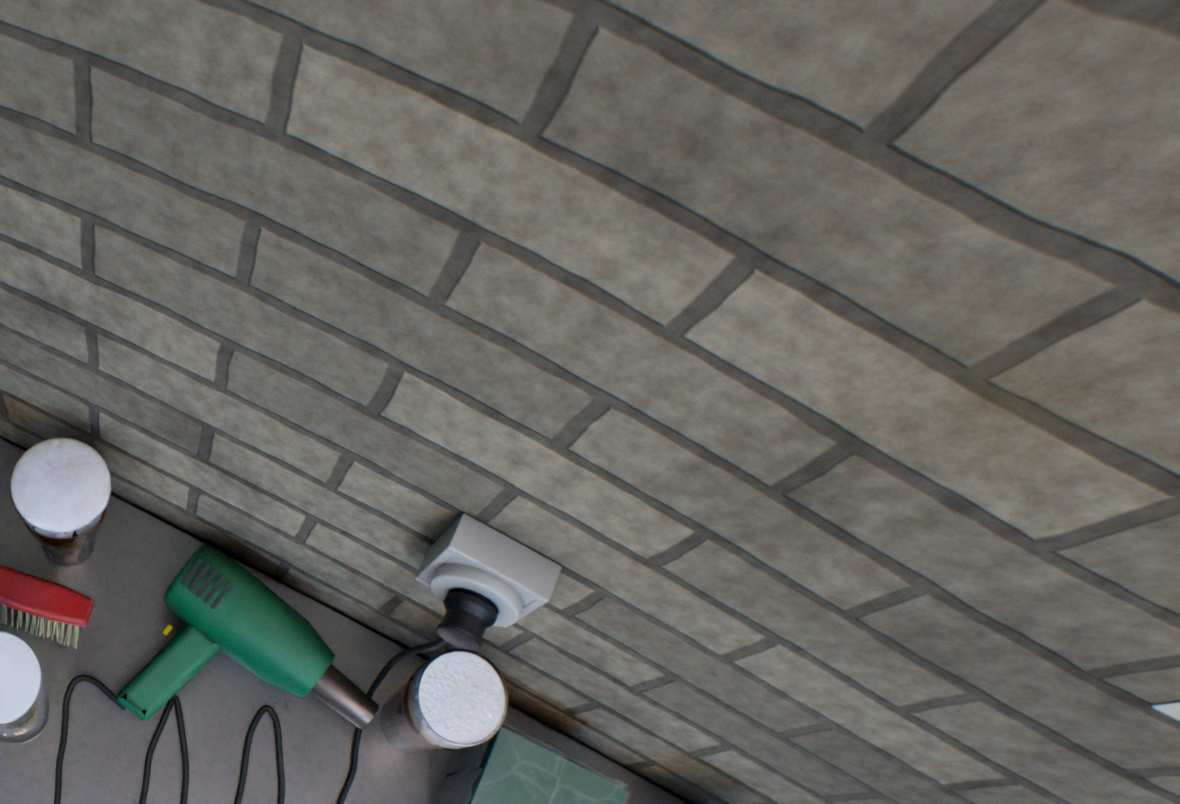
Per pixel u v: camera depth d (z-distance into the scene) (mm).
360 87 389
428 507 703
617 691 808
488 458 601
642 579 625
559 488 586
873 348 355
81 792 949
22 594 935
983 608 448
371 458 683
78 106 494
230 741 961
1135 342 291
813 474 441
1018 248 286
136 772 954
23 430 998
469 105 367
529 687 911
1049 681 467
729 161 322
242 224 520
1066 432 334
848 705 609
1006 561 411
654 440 492
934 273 311
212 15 392
